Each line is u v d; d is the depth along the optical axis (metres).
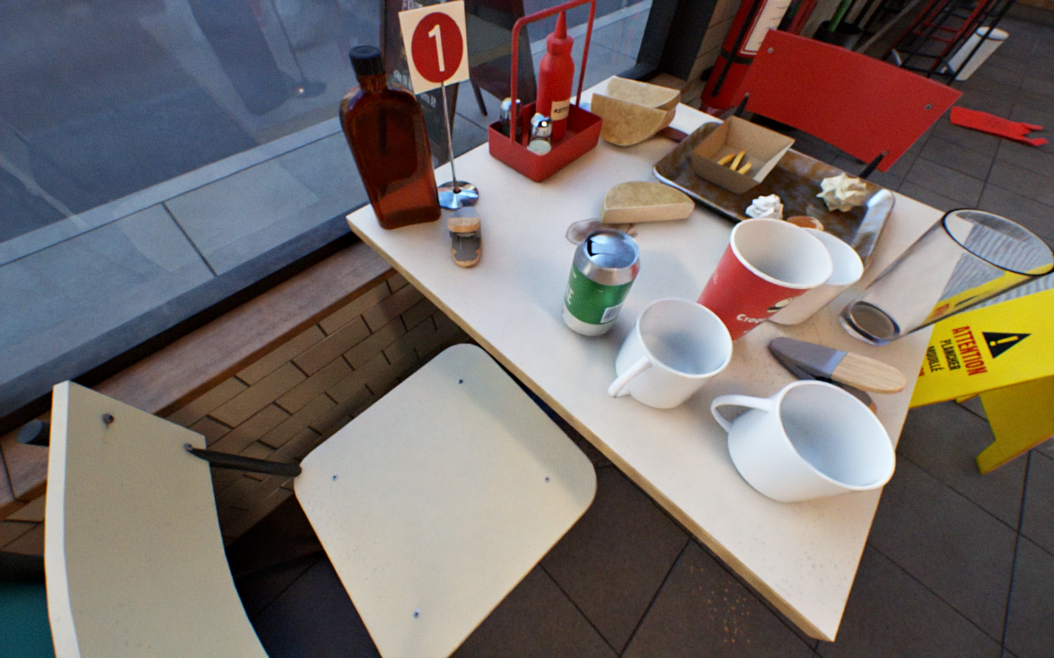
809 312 0.425
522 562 0.540
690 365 0.405
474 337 0.447
